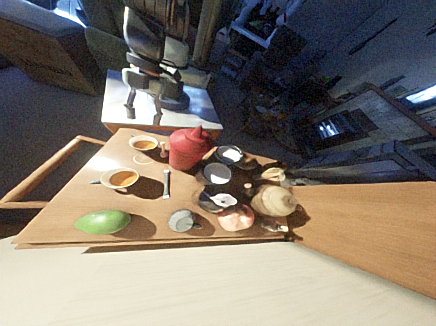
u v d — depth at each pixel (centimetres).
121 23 69.0
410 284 21.7
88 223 19.7
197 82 39.9
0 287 16.7
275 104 150.3
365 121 153.2
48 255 24.8
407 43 175.2
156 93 19.7
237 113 182.3
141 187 29.4
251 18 246.6
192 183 34.4
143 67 16.2
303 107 264.4
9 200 21.7
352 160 94.0
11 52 77.3
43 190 68.2
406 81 142.5
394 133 127.6
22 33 67.0
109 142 32.1
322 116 209.0
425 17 168.4
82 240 21.7
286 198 29.2
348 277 25.7
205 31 31.1
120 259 25.5
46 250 26.6
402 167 72.1
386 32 204.5
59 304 15.1
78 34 77.6
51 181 71.2
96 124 97.9
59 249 27.4
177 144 18.5
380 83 186.1
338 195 35.5
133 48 14.6
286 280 23.1
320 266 29.3
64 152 28.2
